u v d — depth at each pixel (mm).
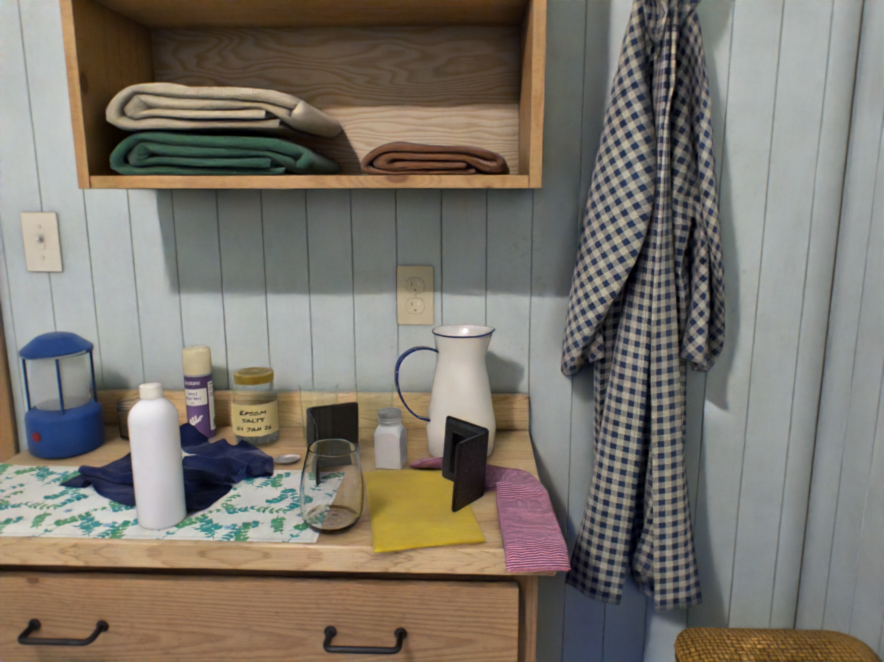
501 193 1275
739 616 1424
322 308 1332
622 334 1199
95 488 1060
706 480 1369
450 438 1090
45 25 1249
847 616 1224
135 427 912
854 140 1212
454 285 1313
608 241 1153
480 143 1249
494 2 1061
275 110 1027
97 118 1060
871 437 1155
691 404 1339
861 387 1186
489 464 1175
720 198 1261
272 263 1318
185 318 1346
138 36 1189
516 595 915
